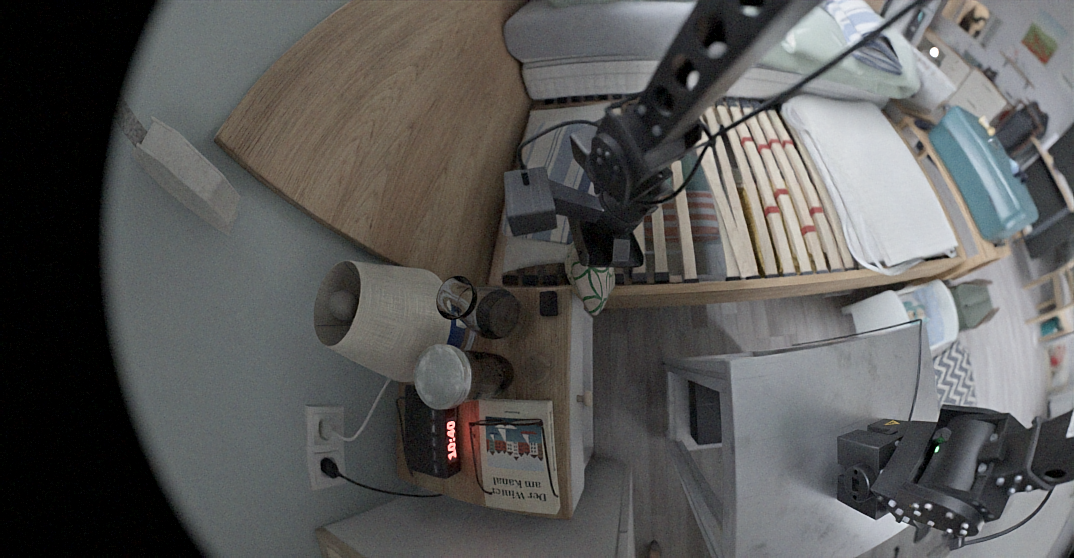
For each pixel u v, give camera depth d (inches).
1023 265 39.83
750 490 7.56
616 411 32.82
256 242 5.93
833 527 6.15
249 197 5.34
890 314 27.91
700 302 31.60
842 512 6.44
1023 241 43.16
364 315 9.14
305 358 8.32
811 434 8.40
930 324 30.18
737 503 7.34
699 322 38.38
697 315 38.86
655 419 32.33
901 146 33.55
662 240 31.93
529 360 17.50
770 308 39.11
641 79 41.11
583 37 33.70
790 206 34.30
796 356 9.95
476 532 10.67
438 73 19.83
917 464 4.25
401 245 17.22
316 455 6.42
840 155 32.72
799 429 8.55
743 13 2.87
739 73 4.38
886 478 4.86
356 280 12.10
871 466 5.84
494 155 33.37
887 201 28.01
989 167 21.72
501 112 34.50
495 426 14.38
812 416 8.74
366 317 9.23
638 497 27.27
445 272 22.99
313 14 6.19
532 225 9.45
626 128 6.69
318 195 9.59
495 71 31.23
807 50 28.16
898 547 15.74
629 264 13.12
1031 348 26.51
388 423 13.72
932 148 34.15
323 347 9.90
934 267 27.67
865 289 39.96
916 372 8.98
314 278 10.01
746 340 37.02
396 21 12.82
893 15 2.17
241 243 4.92
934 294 31.72
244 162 4.40
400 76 15.11
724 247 31.54
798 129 39.94
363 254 14.43
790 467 7.84
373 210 14.29
